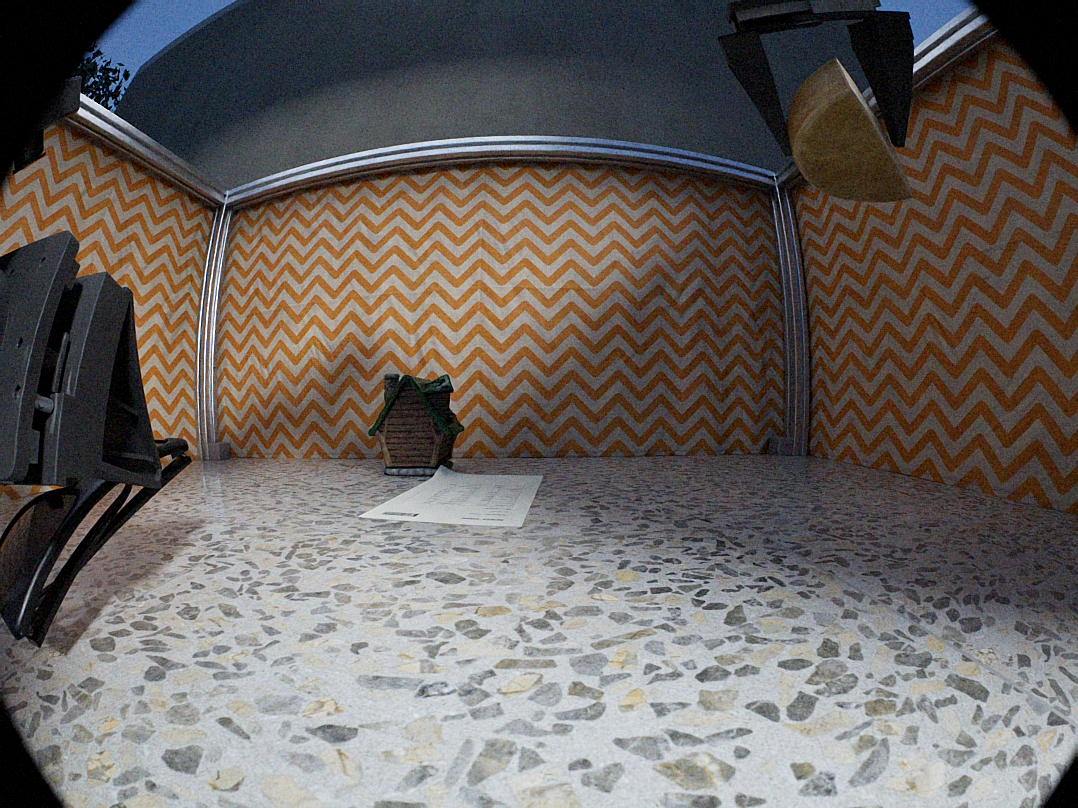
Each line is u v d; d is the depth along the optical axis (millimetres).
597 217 627
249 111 600
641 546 232
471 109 648
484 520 290
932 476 356
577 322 650
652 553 220
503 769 72
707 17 613
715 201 633
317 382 630
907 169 300
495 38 618
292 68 589
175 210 417
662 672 110
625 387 662
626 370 659
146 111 528
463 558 214
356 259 610
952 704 55
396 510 310
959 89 140
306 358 622
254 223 582
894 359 424
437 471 476
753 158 679
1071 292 109
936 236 292
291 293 604
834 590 147
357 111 632
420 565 200
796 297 617
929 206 286
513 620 147
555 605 161
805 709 79
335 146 642
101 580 104
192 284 526
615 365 658
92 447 57
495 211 614
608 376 660
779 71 641
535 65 636
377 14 579
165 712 56
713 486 404
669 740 79
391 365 638
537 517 301
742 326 663
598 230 630
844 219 473
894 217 360
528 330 647
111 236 282
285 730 70
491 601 163
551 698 100
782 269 635
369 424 641
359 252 609
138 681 61
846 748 60
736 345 668
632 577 188
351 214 598
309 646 113
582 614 152
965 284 265
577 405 666
